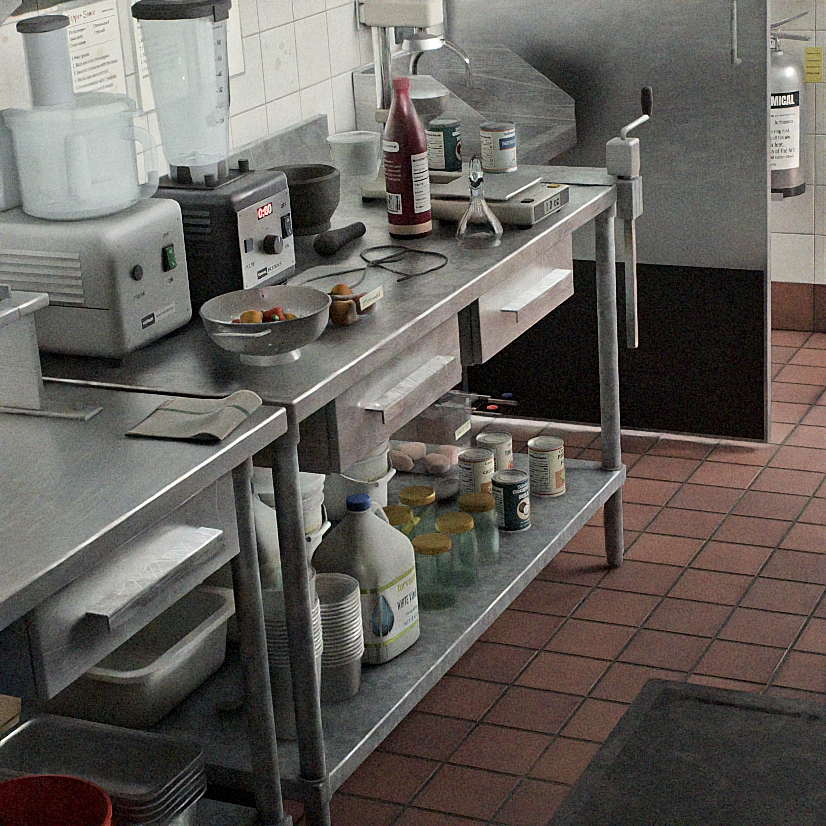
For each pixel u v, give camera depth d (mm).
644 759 3520
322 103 4366
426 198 3596
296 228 3684
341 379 2903
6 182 3026
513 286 3536
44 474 2559
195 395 2845
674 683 3779
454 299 3253
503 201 3639
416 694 3343
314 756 3036
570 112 4738
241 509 2757
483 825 3345
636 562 4340
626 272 4014
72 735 2951
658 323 4949
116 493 2476
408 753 3596
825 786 3375
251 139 4095
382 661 3414
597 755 3539
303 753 3037
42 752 2977
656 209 4851
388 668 3404
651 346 4979
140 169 3726
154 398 2828
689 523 4529
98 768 2946
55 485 2517
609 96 4805
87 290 2930
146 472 2541
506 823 3346
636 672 3842
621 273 4947
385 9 3821
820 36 5542
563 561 4371
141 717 3219
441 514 4054
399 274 3379
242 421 2694
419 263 3447
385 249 3555
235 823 2949
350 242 3621
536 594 4215
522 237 3574
